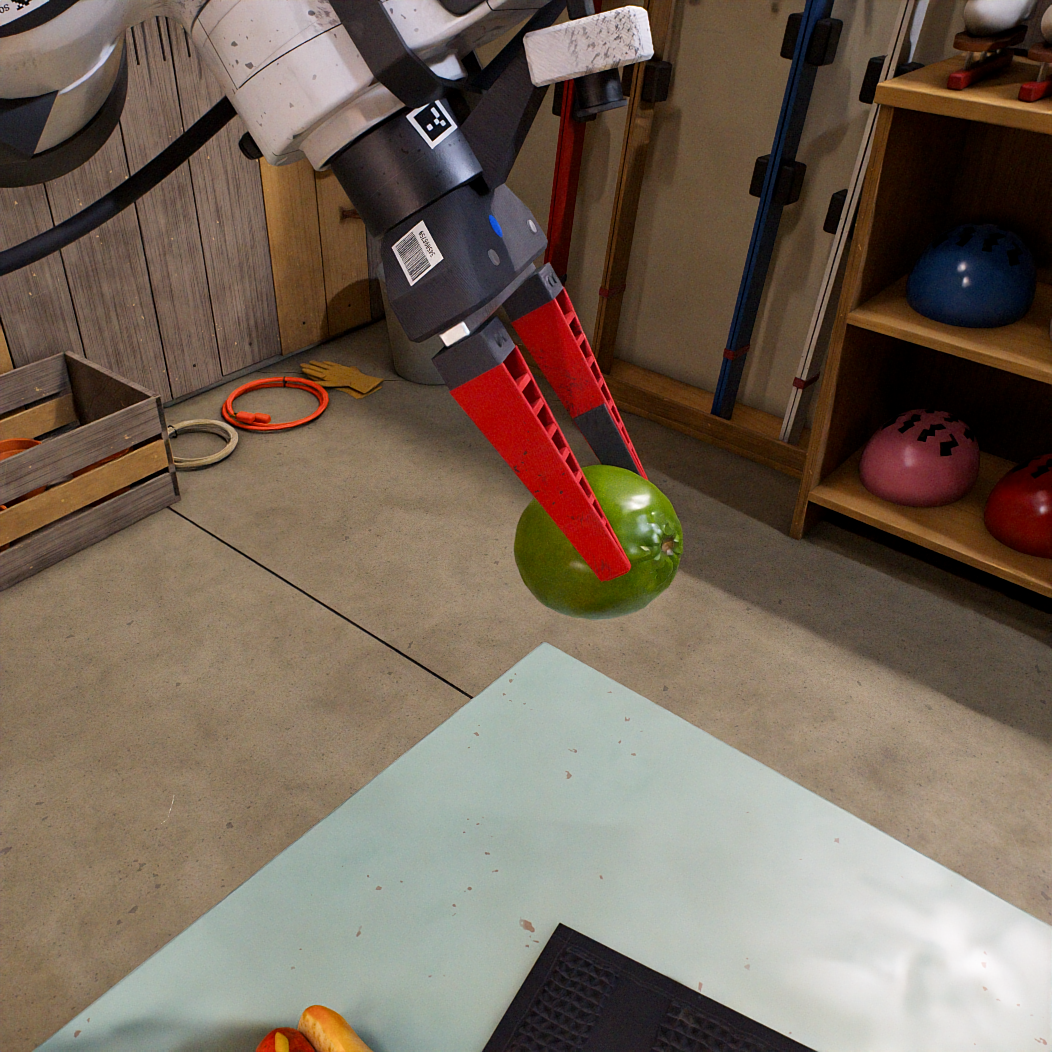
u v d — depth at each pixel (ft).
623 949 1.649
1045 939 1.683
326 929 1.664
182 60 7.123
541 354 1.370
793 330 7.804
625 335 8.866
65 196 6.849
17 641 5.892
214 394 8.412
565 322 1.345
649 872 1.770
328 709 5.511
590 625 6.136
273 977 1.594
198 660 5.800
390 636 6.009
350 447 7.771
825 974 1.622
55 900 4.514
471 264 1.066
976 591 6.504
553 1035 1.519
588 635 6.061
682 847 1.815
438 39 1.019
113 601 6.208
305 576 6.456
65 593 6.258
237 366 8.528
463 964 1.620
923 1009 1.578
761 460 7.705
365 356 9.065
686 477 7.539
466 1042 1.518
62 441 6.209
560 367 1.372
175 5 1.074
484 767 1.955
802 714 5.570
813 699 5.667
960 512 6.536
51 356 7.082
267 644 5.925
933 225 6.560
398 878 1.747
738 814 1.878
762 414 8.234
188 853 4.733
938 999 1.592
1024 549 6.161
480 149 1.130
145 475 6.802
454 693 5.635
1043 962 1.648
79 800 4.968
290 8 1.009
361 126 1.083
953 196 6.591
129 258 7.387
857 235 5.745
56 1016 4.085
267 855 4.735
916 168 5.921
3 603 6.166
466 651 5.919
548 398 8.502
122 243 7.300
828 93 6.873
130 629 6.002
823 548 6.847
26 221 6.710
